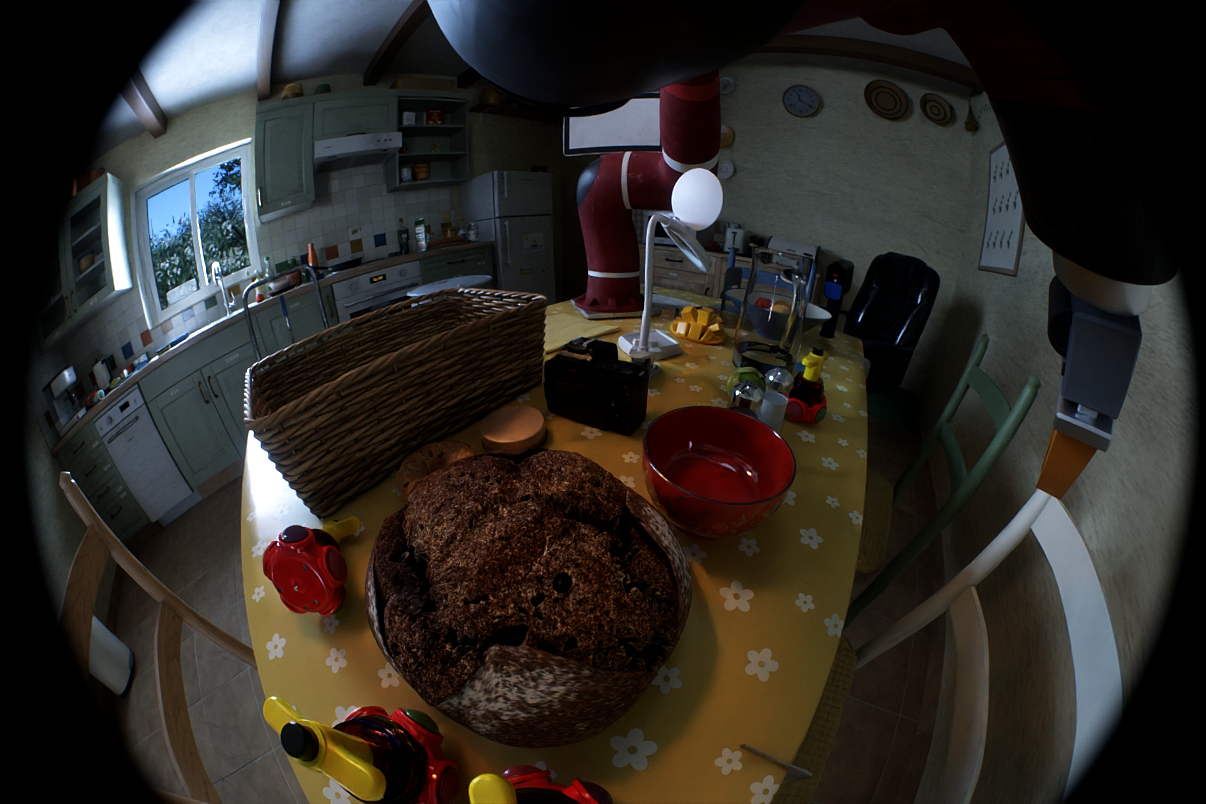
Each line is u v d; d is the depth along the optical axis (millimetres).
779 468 257
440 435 350
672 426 299
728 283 873
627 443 370
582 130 605
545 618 125
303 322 1322
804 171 1672
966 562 654
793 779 109
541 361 462
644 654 139
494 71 54
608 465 338
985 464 302
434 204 2108
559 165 2853
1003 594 393
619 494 202
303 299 1273
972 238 996
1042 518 135
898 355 1107
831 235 1788
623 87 53
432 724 112
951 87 560
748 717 138
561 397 397
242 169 817
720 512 202
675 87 288
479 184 2013
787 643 176
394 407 285
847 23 574
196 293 914
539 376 472
